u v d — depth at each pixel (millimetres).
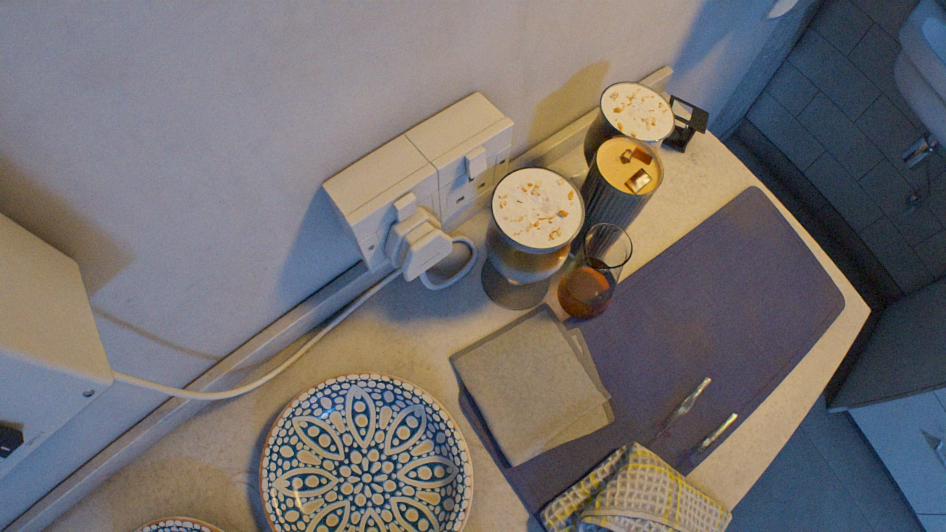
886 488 1018
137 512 381
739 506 1041
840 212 1282
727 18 567
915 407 794
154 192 219
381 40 246
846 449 1078
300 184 302
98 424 336
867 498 1013
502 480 405
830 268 486
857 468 1053
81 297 188
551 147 497
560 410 421
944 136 615
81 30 130
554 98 441
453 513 369
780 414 420
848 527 986
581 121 512
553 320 458
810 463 1072
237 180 258
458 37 285
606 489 361
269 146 255
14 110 130
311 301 429
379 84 276
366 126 300
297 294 416
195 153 220
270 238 325
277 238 331
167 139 201
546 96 428
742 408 421
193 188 238
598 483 381
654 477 363
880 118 979
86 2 124
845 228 1287
